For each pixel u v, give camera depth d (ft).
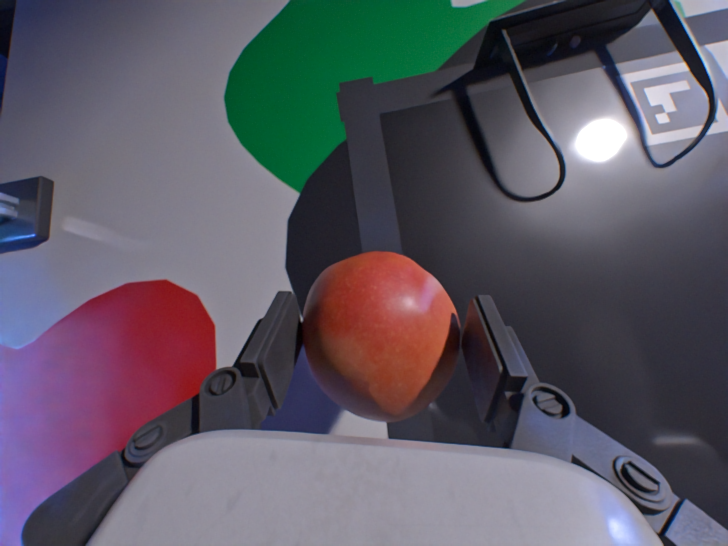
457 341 0.397
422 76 0.850
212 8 0.978
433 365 0.361
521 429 0.236
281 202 0.810
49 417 0.747
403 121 0.827
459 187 0.772
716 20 0.801
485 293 0.711
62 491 0.234
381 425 0.673
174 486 0.173
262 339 0.322
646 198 0.722
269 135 0.857
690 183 0.720
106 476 0.242
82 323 0.791
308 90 0.877
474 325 0.363
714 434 0.611
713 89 0.653
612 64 0.803
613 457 0.232
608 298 0.684
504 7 0.873
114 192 0.866
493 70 0.833
